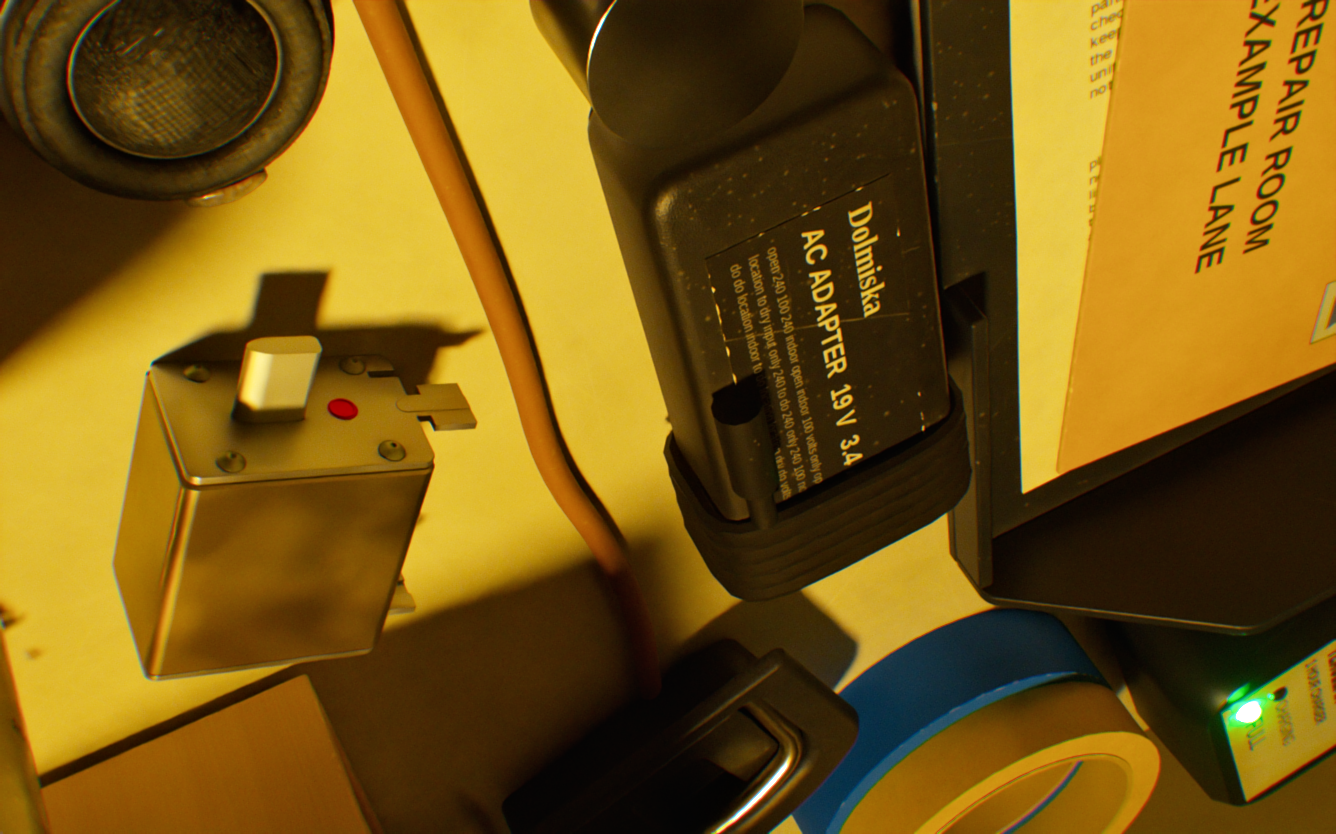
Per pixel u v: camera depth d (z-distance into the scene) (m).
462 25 0.282
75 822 0.353
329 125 0.284
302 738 0.361
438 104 0.291
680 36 0.217
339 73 0.278
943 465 0.358
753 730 0.443
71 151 0.237
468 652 0.397
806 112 0.288
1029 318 0.388
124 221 0.280
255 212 0.289
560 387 0.350
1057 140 0.351
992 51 0.327
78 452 0.308
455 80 0.289
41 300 0.283
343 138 0.287
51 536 0.318
